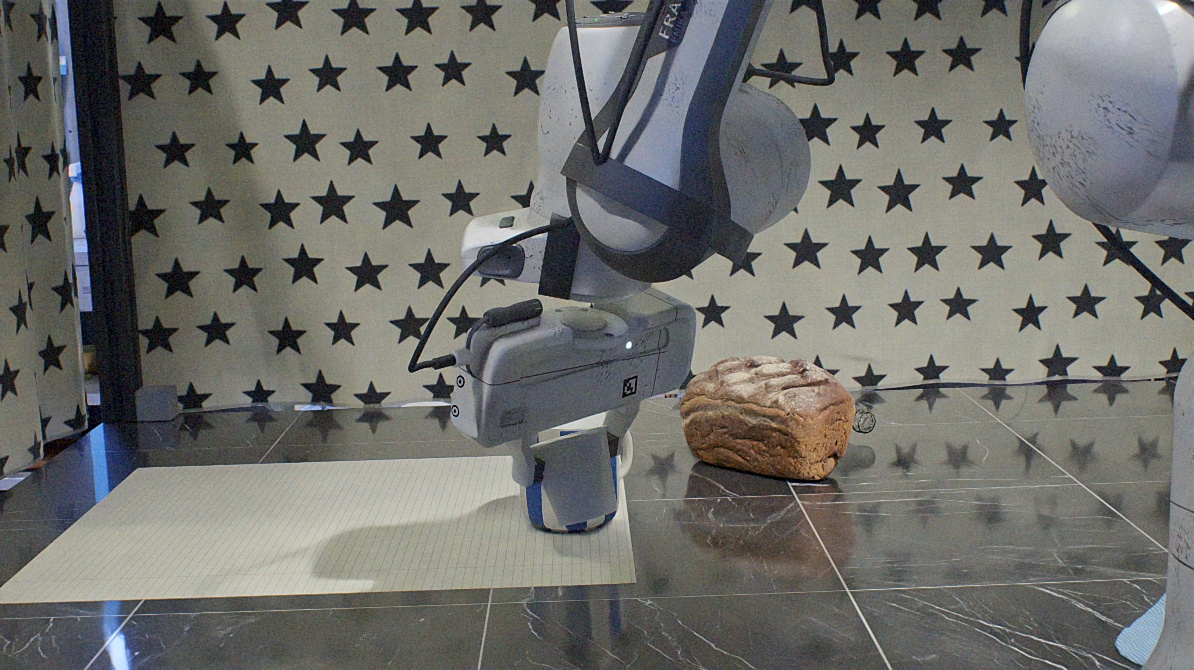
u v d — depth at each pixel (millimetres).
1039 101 563
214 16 1703
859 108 1719
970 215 1752
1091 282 1764
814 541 1186
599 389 1029
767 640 977
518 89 1719
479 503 1326
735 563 1138
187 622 1043
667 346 1067
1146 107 524
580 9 1696
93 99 1657
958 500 1289
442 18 1693
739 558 1150
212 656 977
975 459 1426
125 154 1704
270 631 1021
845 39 1703
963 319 1778
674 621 1018
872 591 1065
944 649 951
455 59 1699
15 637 1022
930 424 1578
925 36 1723
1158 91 521
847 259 1739
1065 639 961
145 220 1719
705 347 1780
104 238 1682
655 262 838
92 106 1659
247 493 1383
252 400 1779
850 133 1720
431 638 999
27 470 4670
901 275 1760
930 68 1730
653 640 984
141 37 1692
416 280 1752
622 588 1089
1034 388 1744
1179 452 618
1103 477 1347
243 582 1126
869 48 1713
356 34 1693
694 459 1461
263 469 1471
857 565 1124
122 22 1685
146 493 1393
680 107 809
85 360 4829
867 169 1732
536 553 1177
